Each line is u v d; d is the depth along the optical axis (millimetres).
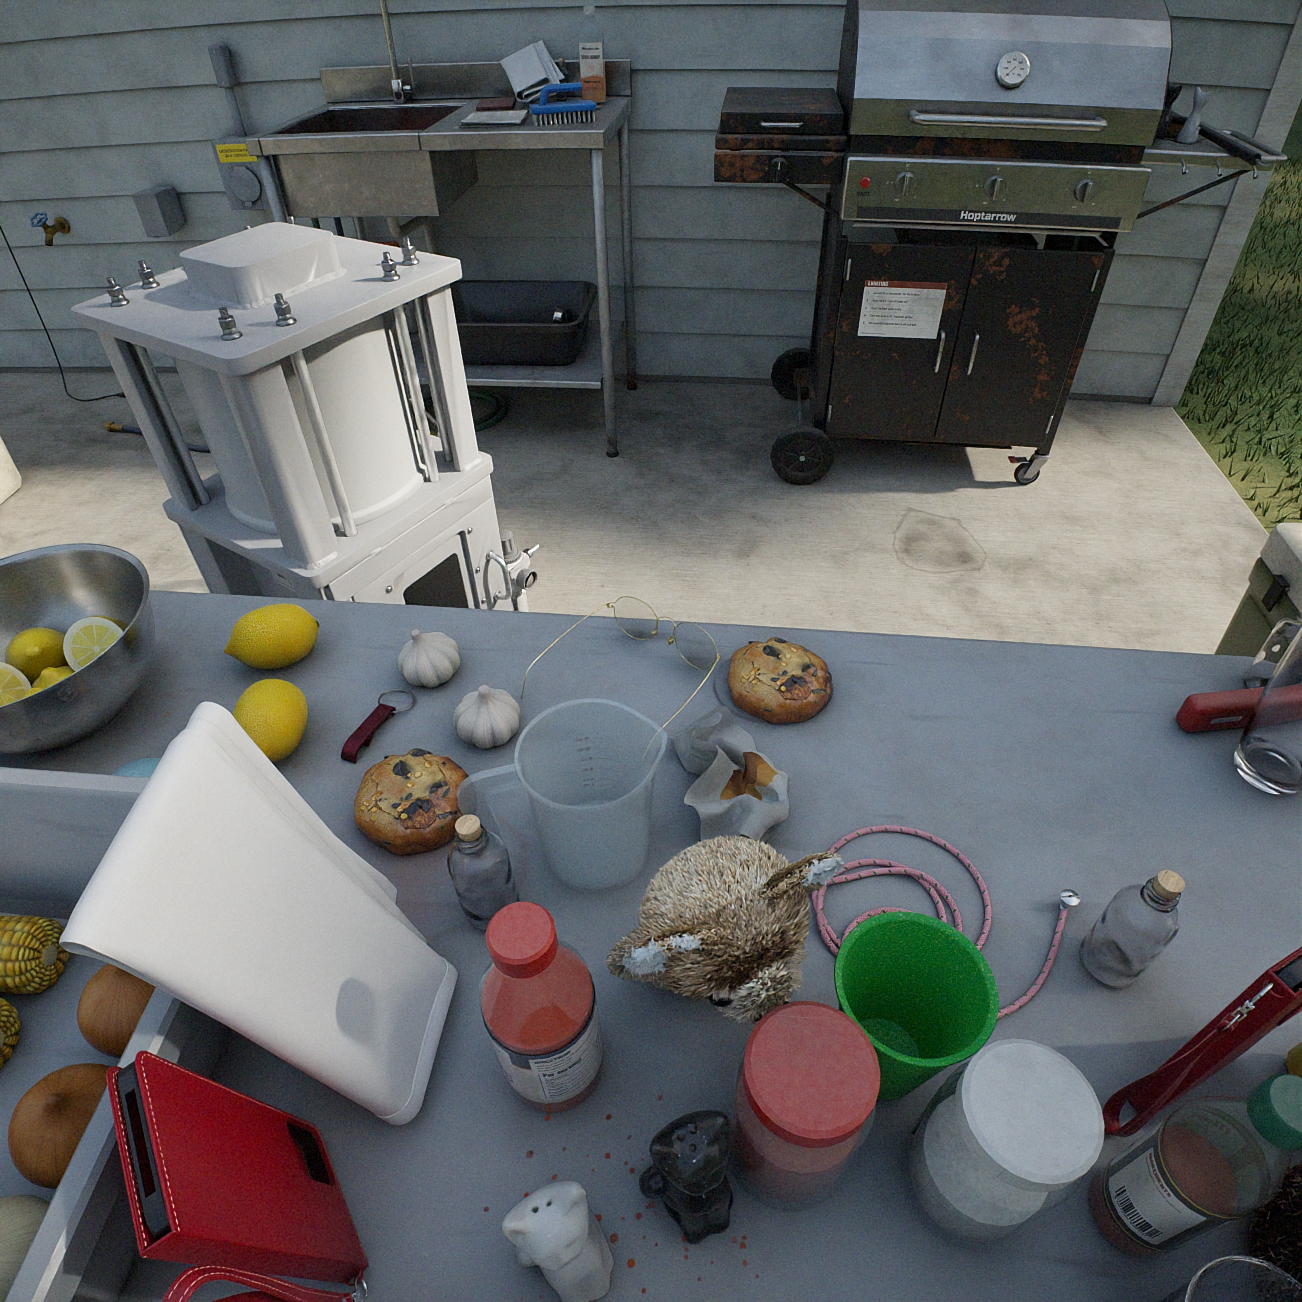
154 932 340
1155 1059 485
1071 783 641
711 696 719
